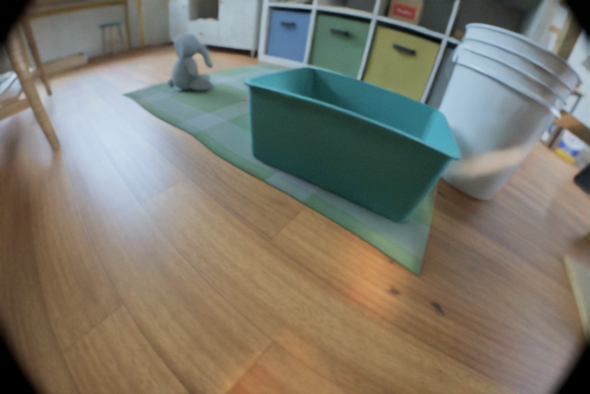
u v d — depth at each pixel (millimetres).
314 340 202
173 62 1142
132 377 137
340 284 258
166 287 217
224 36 1386
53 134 346
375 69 981
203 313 205
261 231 303
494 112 333
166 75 883
